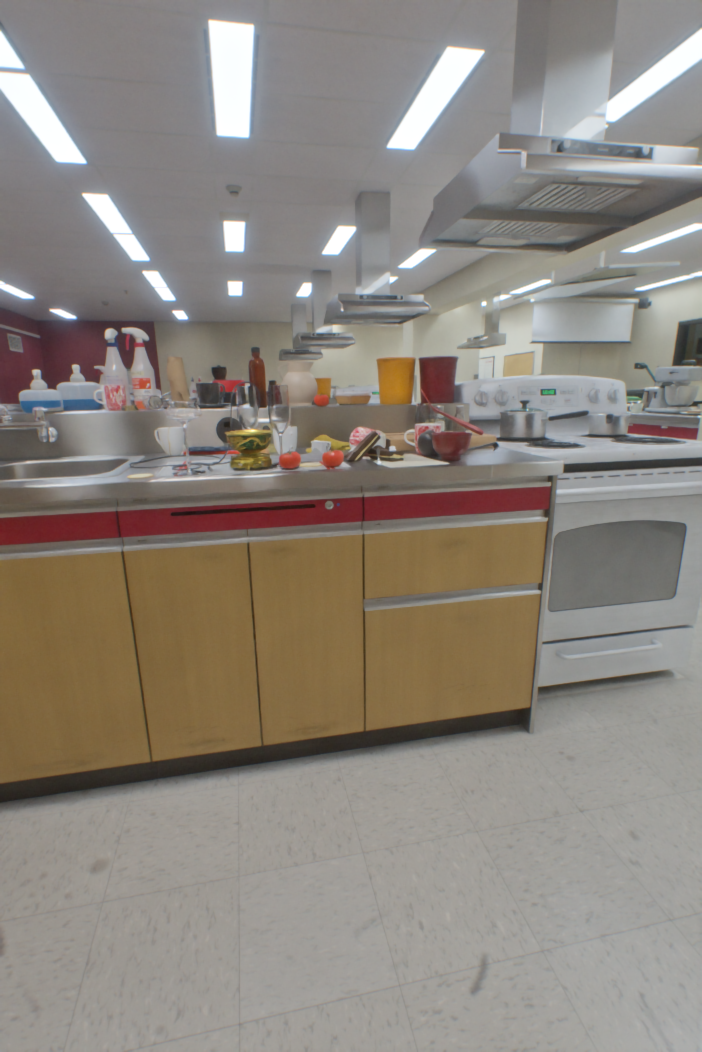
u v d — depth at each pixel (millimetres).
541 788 1483
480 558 1505
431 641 1546
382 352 12906
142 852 1299
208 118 3151
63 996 990
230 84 2823
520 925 1106
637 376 9484
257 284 7977
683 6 2296
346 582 1441
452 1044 907
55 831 1367
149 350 11862
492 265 6367
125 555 1303
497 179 1705
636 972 1013
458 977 1010
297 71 2709
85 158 3668
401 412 1973
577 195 1875
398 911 1140
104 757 1436
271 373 12517
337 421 1934
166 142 3445
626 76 2806
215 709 1464
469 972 1018
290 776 1548
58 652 1333
